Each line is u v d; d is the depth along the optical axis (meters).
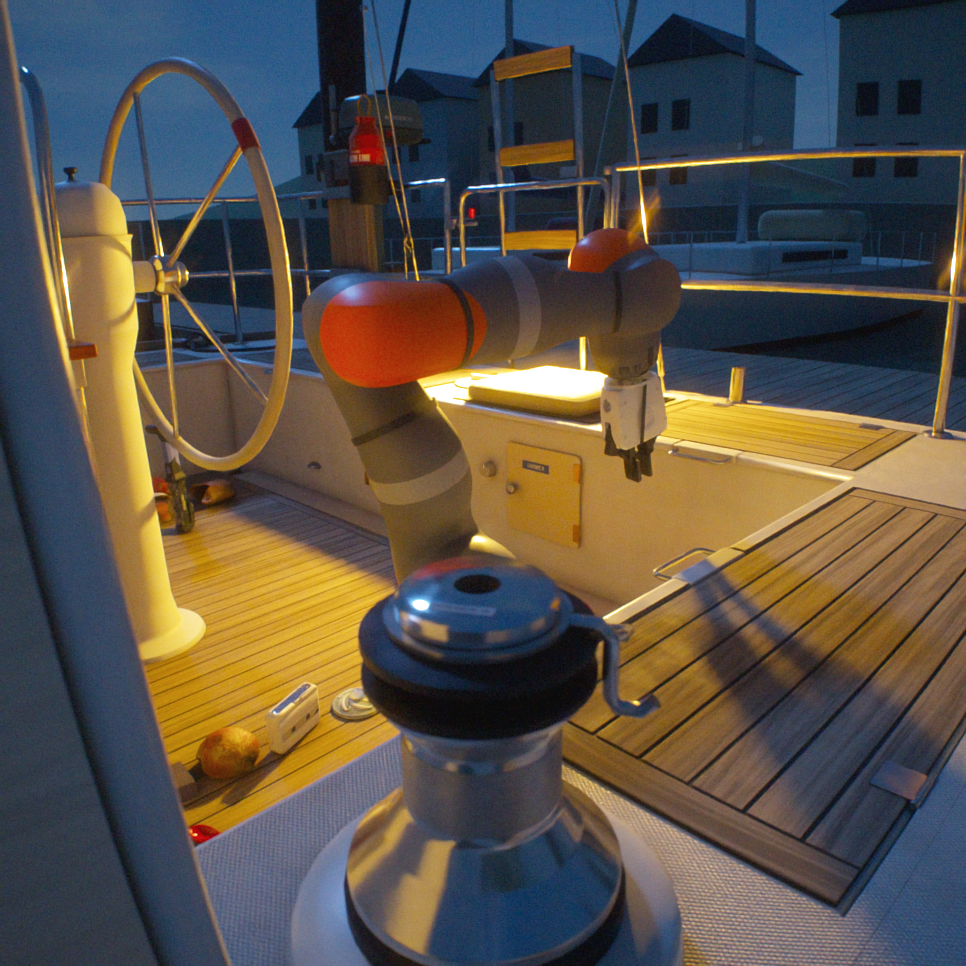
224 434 3.123
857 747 0.678
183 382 2.961
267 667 1.654
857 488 1.361
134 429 1.619
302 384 2.699
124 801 0.274
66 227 1.422
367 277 0.913
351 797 0.636
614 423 1.188
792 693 0.763
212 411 3.067
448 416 2.188
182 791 1.258
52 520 0.257
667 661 0.825
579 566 1.964
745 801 0.620
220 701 1.536
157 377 2.888
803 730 0.706
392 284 0.894
